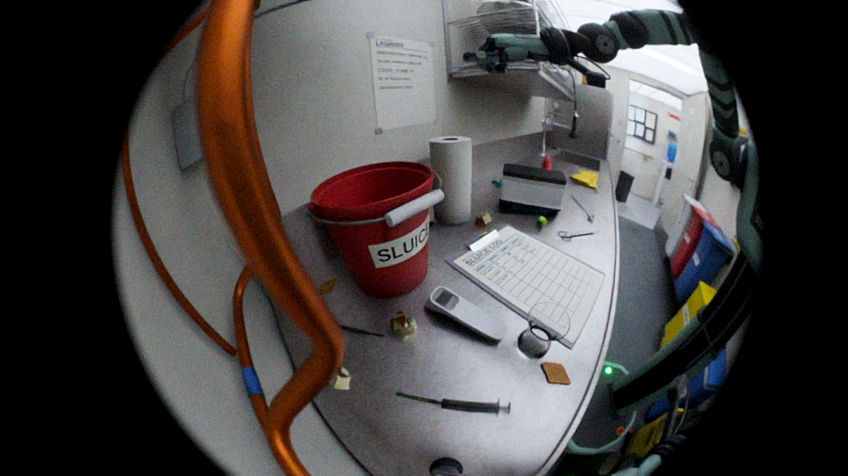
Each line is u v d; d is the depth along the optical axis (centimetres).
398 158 53.7
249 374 8.4
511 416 17.5
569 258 41.9
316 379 5.9
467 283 39.4
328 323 5.9
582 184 83.2
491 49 20.1
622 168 293.5
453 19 44.5
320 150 37.1
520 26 40.1
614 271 36.4
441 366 25.4
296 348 26.0
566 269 39.1
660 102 163.4
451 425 17.5
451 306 30.5
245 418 5.0
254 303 25.5
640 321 91.8
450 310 29.8
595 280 35.0
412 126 52.9
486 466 11.5
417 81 47.5
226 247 23.1
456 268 42.8
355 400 20.1
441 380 23.5
